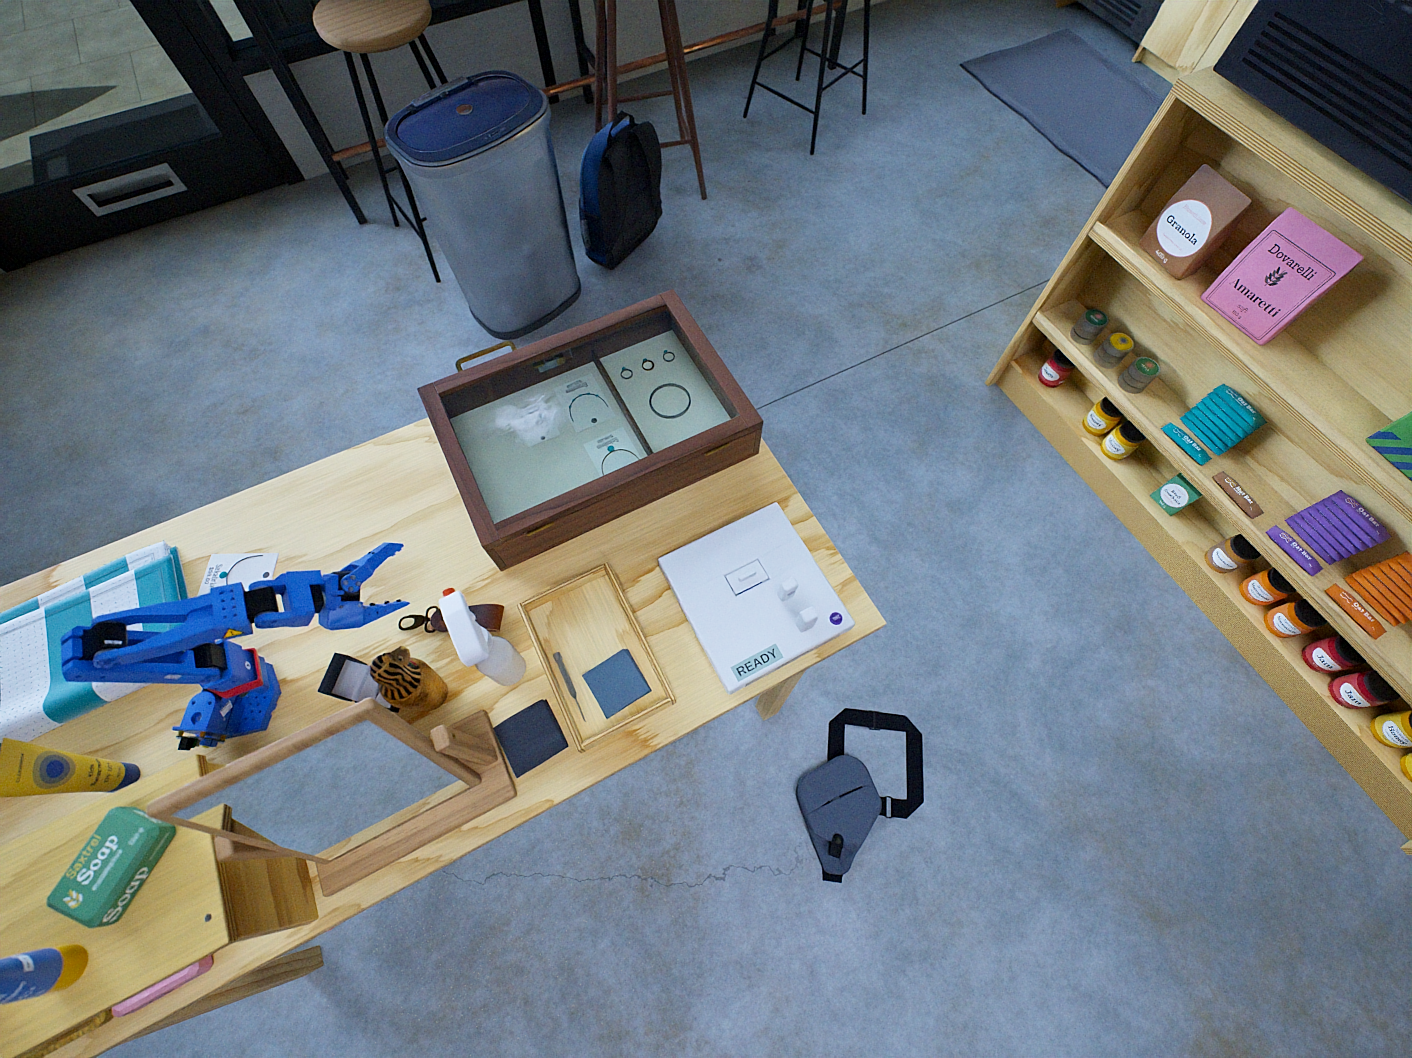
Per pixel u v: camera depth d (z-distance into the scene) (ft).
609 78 6.468
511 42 7.793
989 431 6.305
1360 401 4.130
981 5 9.631
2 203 6.763
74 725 2.762
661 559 2.979
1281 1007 4.295
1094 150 8.131
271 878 2.291
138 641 2.265
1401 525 4.264
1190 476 4.963
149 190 7.306
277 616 2.297
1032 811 4.819
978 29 9.353
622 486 2.947
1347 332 4.082
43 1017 1.866
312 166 7.865
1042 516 5.897
